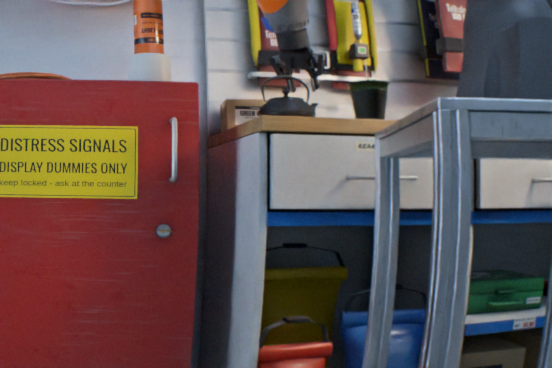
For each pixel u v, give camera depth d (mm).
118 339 1317
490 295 1231
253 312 1185
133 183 1328
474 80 793
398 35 1642
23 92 1351
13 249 1339
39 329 1329
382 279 1035
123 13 1725
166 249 1319
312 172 1170
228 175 1442
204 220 1690
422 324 1248
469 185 639
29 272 1335
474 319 1182
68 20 1734
